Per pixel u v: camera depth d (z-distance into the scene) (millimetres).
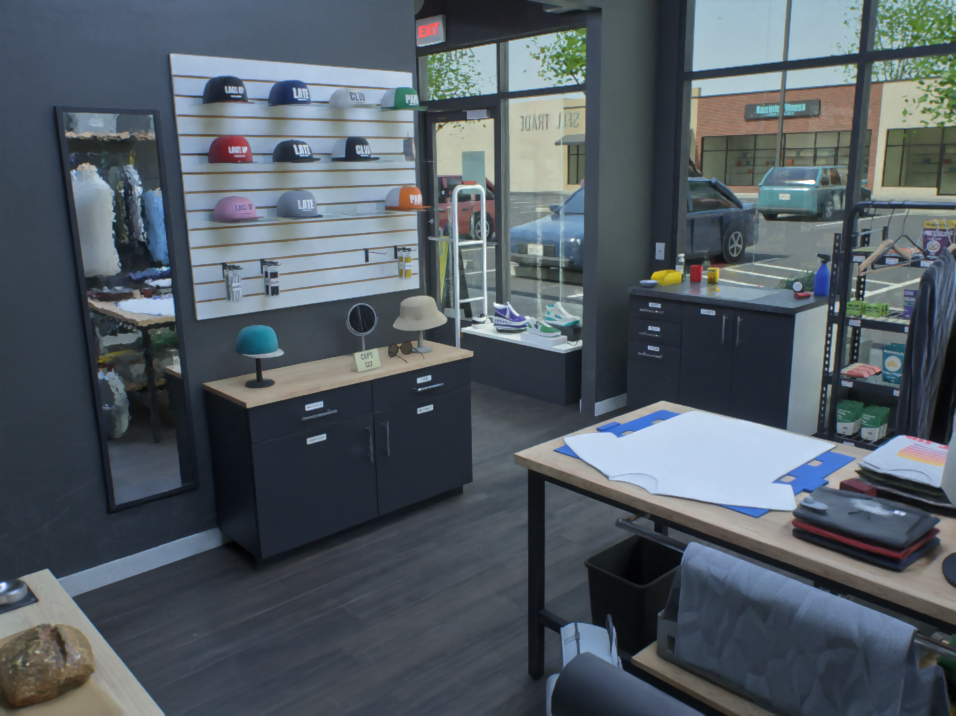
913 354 2347
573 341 5758
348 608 3108
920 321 2316
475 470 4489
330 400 3434
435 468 3920
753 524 1977
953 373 2591
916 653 1622
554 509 3965
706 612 1905
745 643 1839
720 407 4712
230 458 3387
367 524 3775
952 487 1686
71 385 3105
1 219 2853
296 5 3481
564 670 321
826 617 1682
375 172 3874
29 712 1333
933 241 3935
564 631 2226
